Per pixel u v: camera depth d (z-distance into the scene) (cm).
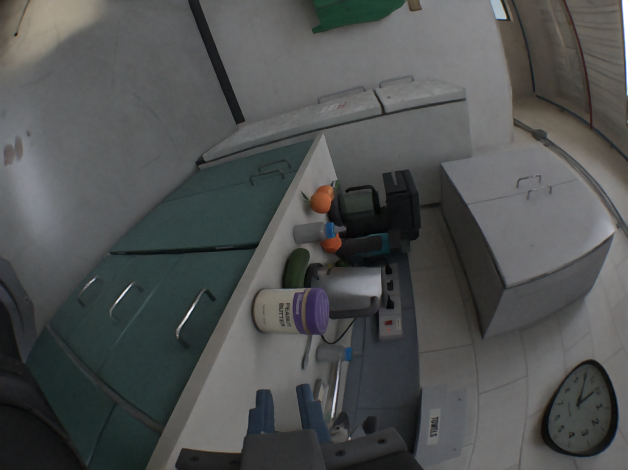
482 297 65.3
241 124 215.6
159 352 34.8
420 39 144.7
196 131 164.5
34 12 35.3
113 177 100.6
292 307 38.1
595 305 28.2
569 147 115.0
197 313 41.9
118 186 102.9
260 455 5.8
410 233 93.8
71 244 74.9
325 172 109.8
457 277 88.2
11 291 37.7
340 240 84.6
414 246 114.0
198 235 70.5
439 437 32.8
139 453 14.9
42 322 50.1
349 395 64.1
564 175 63.1
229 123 205.9
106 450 12.3
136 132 116.3
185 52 159.0
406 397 56.2
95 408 21.6
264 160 117.2
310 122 125.9
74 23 69.3
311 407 12.5
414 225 91.5
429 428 37.1
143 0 115.3
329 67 173.5
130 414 22.6
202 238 67.9
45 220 64.6
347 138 125.2
